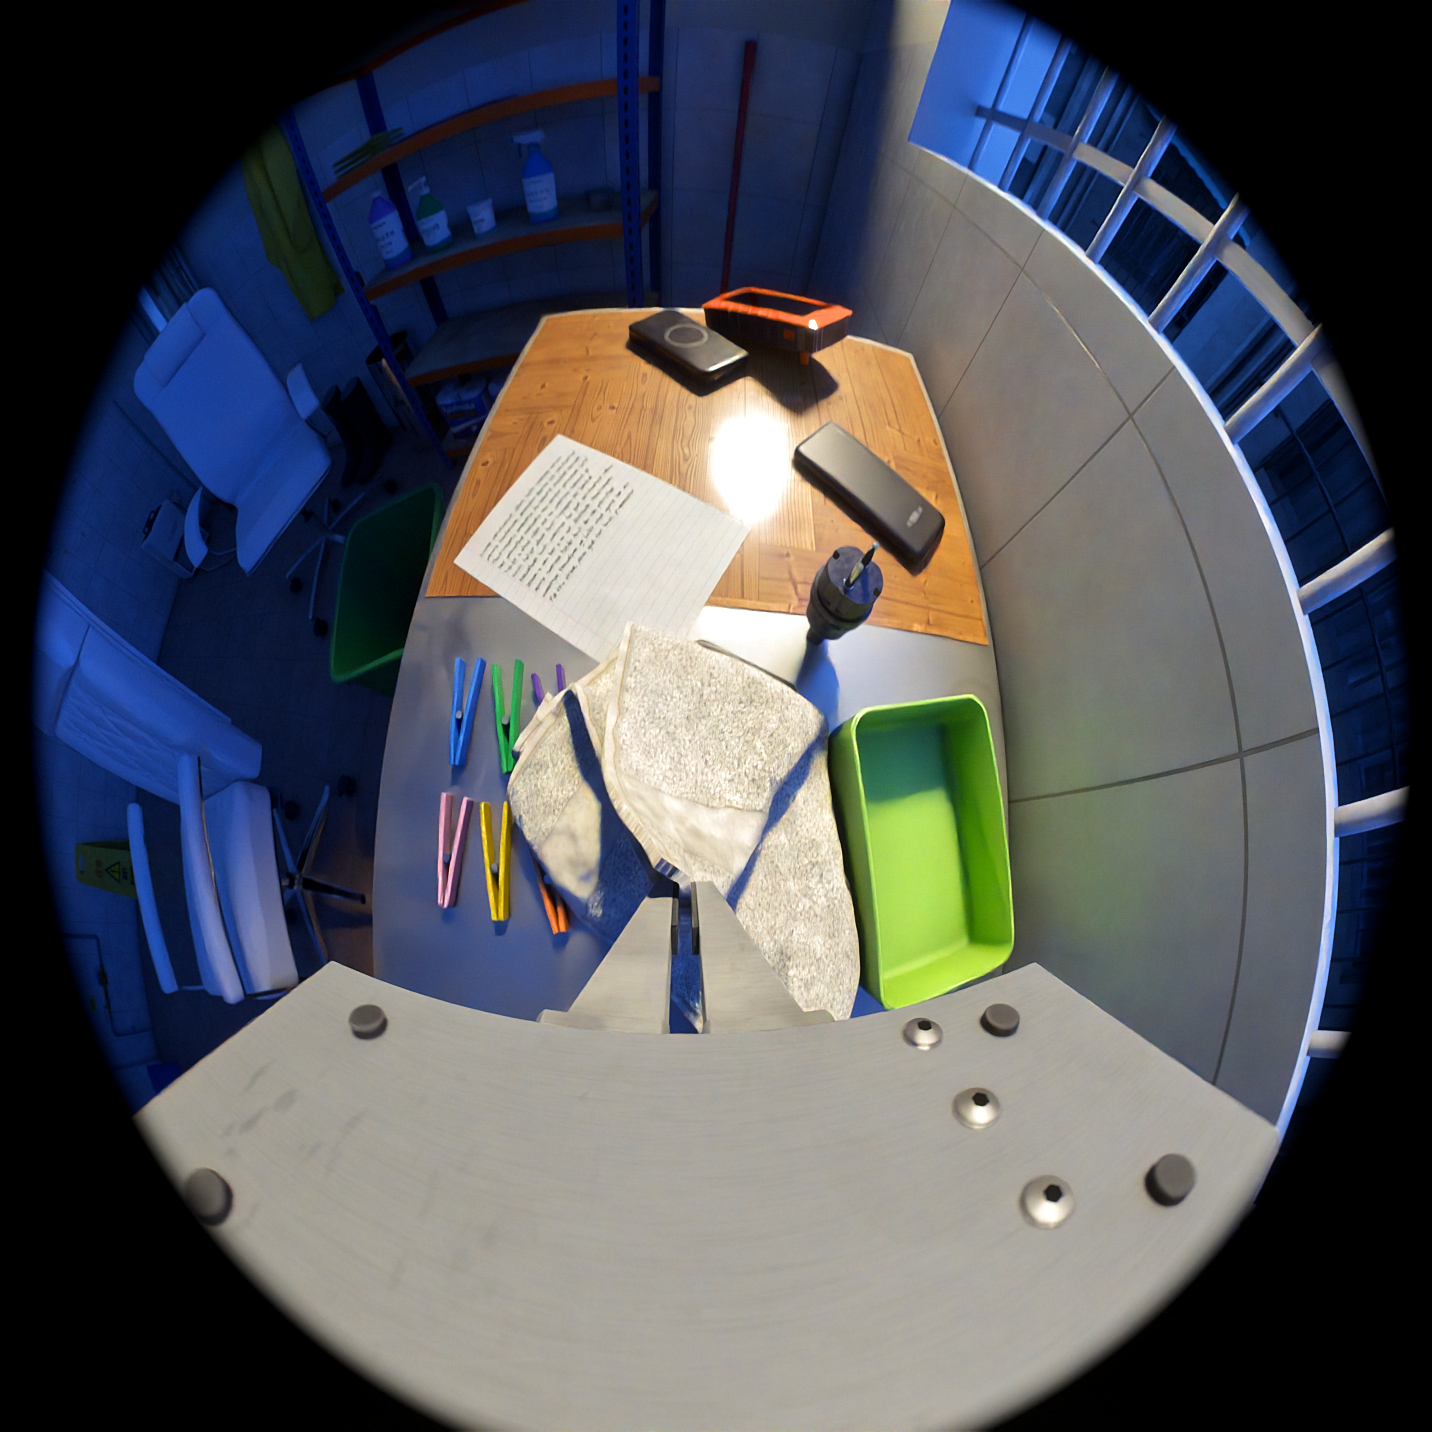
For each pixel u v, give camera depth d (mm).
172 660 932
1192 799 116
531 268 855
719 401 346
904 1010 50
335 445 1311
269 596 1099
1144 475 138
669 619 288
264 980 404
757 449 333
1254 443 431
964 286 273
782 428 343
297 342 707
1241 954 63
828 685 287
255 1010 691
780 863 229
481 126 343
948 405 356
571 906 229
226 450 500
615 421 330
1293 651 53
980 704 241
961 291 281
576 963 231
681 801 205
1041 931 220
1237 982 60
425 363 877
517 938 230
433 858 235
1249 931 62
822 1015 66
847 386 371
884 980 236
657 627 286
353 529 666
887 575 313
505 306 962
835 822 248
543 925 235
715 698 237
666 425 332
